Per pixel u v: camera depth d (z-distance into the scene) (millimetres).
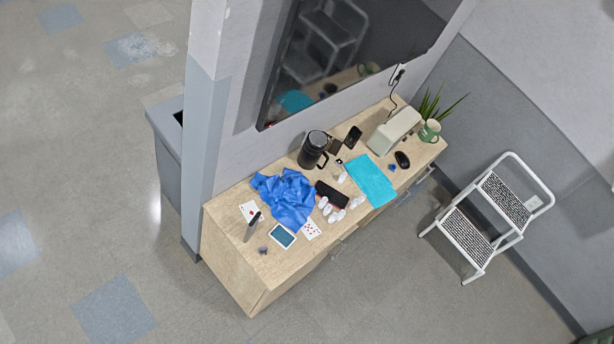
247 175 1488
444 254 2327
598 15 1435
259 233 1390
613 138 1633
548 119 1857
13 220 1635
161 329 1631
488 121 2136
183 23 2731
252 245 1358
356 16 948
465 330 2085
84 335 1498
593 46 1519
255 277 1359
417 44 1451
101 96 2180
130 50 2441
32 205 1710
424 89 2359
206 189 1307
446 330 2052
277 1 810
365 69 1280
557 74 1715
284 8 847
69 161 1901
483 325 2135
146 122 2185
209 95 923
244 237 1322
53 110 2024
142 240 1821
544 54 1718
